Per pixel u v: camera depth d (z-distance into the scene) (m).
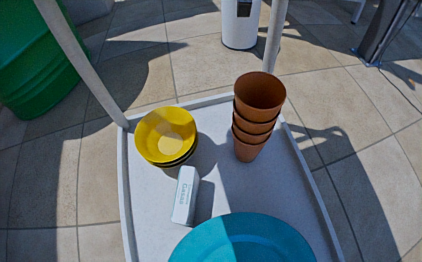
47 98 0.677
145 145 0.380
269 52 0.383
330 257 0.289
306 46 0.853
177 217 0.289
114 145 0.598
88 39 1.039
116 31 1.043
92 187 0.518
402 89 0.690
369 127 0.585
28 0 0.415
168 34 0.952
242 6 0.638
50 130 0.649
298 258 0.260
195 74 0.758
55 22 0.204
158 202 0.376
